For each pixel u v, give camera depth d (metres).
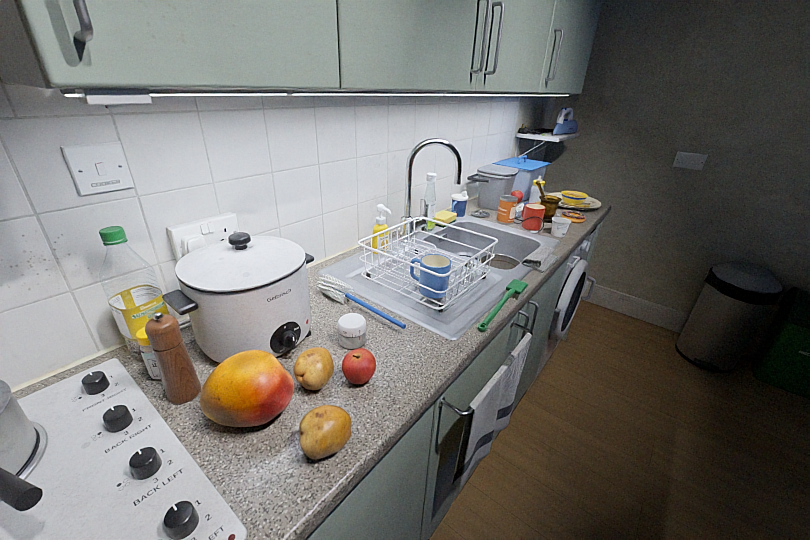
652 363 2.120
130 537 0.443
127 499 0.483
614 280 2.564
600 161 2.361
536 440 1.628
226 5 0.455
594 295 2.673
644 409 1.809
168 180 0.741
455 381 0.836
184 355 0.614
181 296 0.658
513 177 1.676
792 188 1.846
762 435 1.689
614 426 1.711
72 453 0.538
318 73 0.590
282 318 0.707
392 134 1.235
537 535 1.279
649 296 2.455
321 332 0.832
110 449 0.547
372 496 0.670
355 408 0.643
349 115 1.062
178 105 0.712
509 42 1.050
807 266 1.910
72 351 0.701
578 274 1.700
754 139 1.873
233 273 0.650
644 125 2.148
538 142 2.400
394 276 1.038
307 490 0.511
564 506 1.372
